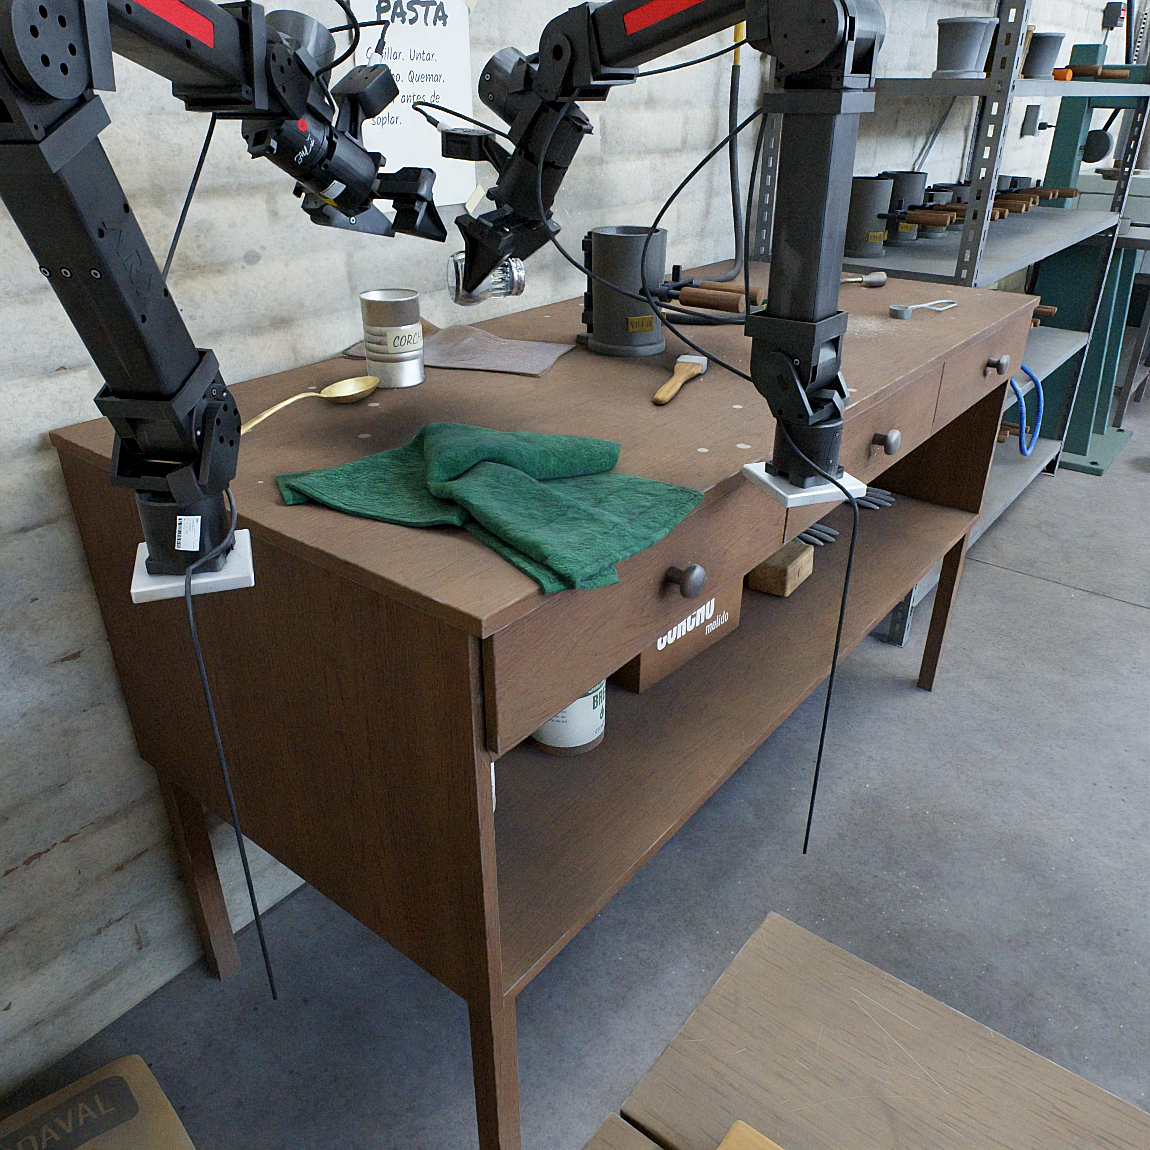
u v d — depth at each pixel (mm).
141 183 1043
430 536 788
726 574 984
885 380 1216
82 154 535
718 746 1241
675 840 1694
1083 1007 1388
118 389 643
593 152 1638
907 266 1999
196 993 1402
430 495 854
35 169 511
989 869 1634
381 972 1438
